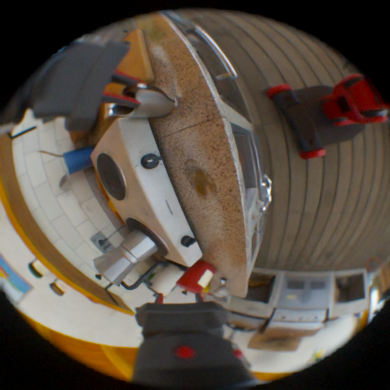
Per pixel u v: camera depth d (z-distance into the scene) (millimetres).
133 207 284
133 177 212
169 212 266
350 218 613
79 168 359
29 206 205
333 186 645
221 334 60
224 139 169
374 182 319
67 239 370
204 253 385
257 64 376
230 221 253
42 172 259
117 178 230
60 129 280
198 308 106
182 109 166
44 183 276
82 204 459
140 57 86
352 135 277
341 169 538
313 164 680
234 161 182
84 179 462
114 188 268
